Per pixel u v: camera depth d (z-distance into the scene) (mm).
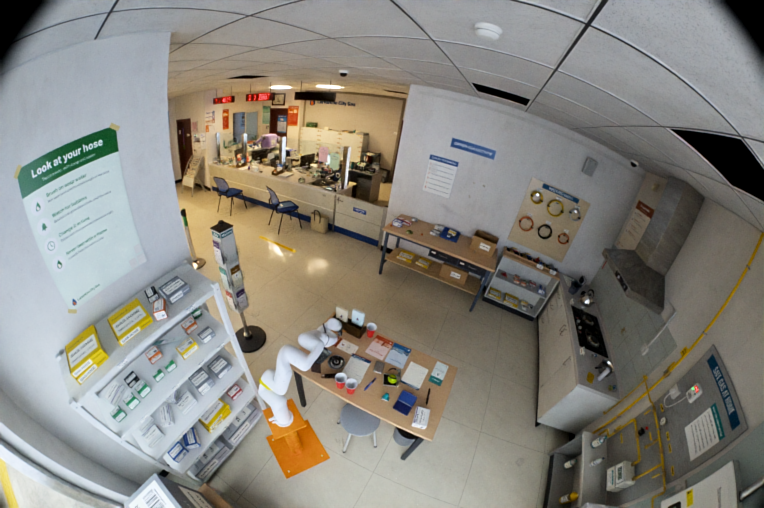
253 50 1225
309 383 2427
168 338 1201
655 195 1867
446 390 1775
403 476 1837
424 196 3767
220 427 1478
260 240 4312
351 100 7150
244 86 4617
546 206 3022
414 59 1409
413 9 580
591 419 1912
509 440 2168
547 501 1570
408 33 868
